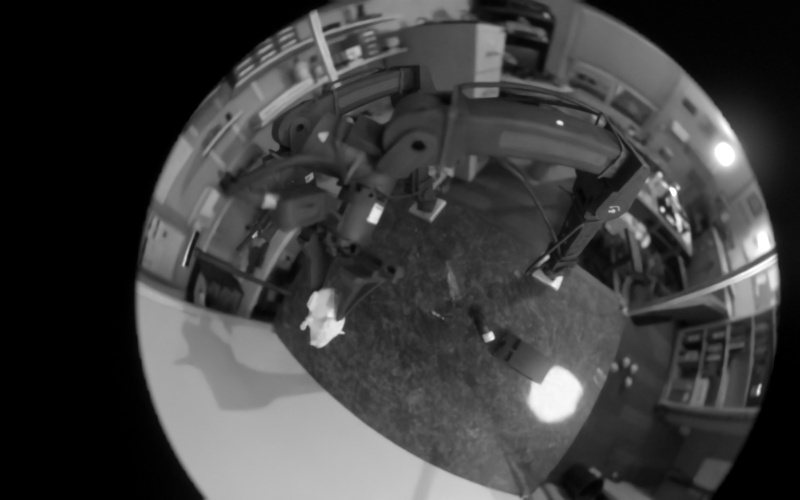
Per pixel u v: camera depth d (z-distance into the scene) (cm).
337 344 52.5
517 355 49.3
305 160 7.8
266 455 14.5
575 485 77.7
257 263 56.5
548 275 53.7
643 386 110.7
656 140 93.2
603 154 12.7
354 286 18.0
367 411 48.1
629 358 117.3
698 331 90.4
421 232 60.4
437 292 56.0
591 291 55.9
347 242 17.2
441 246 59.2
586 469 88.0
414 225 61.1
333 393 49.0
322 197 12.2
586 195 21.5
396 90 19.7
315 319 20.4
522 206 146.3
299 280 57.3
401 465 37.7
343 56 28.2
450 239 59.7
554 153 14.2
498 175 154.5
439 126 11.5
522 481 42.2
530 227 141.7
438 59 52.0
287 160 6.8
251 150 38.1
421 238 59.9
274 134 11.9
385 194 18.4
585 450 101.6
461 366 51.4
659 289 75.3
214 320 25.5
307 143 9.9
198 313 19.2
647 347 118.4
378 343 52.7
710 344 71.6
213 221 34.3
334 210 15.0
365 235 19.2
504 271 57.3
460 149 14.0
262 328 47.4
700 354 78.5
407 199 63.7
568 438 45.4
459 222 61.2
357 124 11.6
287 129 11.9
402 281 56.8
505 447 45.6
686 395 75.0
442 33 32.4
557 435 45.9
